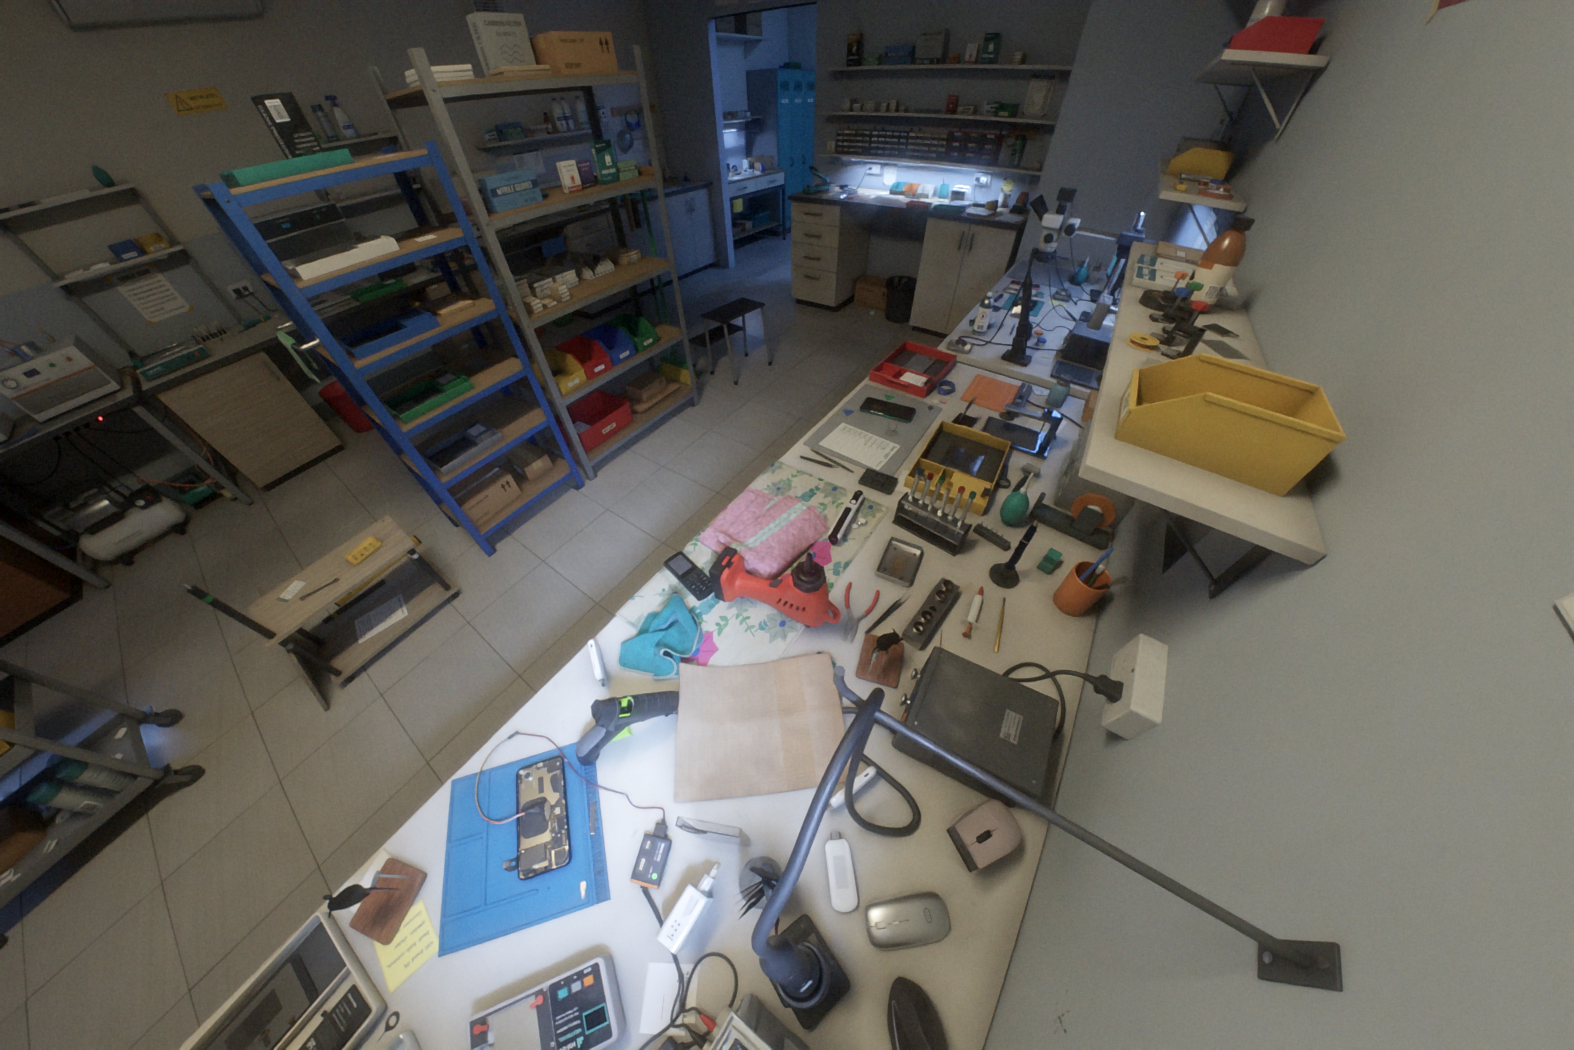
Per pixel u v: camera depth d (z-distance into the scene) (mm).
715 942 509
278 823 1208
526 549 1995
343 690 1522
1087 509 891
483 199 1445
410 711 1471
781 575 904
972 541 952
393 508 2222
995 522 988
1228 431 370
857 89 3003
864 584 884
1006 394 1357
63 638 1671
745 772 648
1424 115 386
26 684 1039
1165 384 456
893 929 498
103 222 1730
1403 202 382
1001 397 1344
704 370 3105
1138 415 411
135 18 1499
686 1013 461
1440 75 376
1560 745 145
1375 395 339
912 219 3405
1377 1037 157
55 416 1626
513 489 2009
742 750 670
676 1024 444
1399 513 274
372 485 2366
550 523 2106
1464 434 245
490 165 3064
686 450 2466
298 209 2110
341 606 1789
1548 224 225
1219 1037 223
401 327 1440
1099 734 585
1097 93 1946
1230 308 702
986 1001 458
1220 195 931
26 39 1332
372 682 1547
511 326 1625
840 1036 444
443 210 2884
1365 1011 166
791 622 828
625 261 2106
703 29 3268
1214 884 287
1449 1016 139
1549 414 196
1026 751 561
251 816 1217
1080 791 555
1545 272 220
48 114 1464
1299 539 337
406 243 1303
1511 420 217
